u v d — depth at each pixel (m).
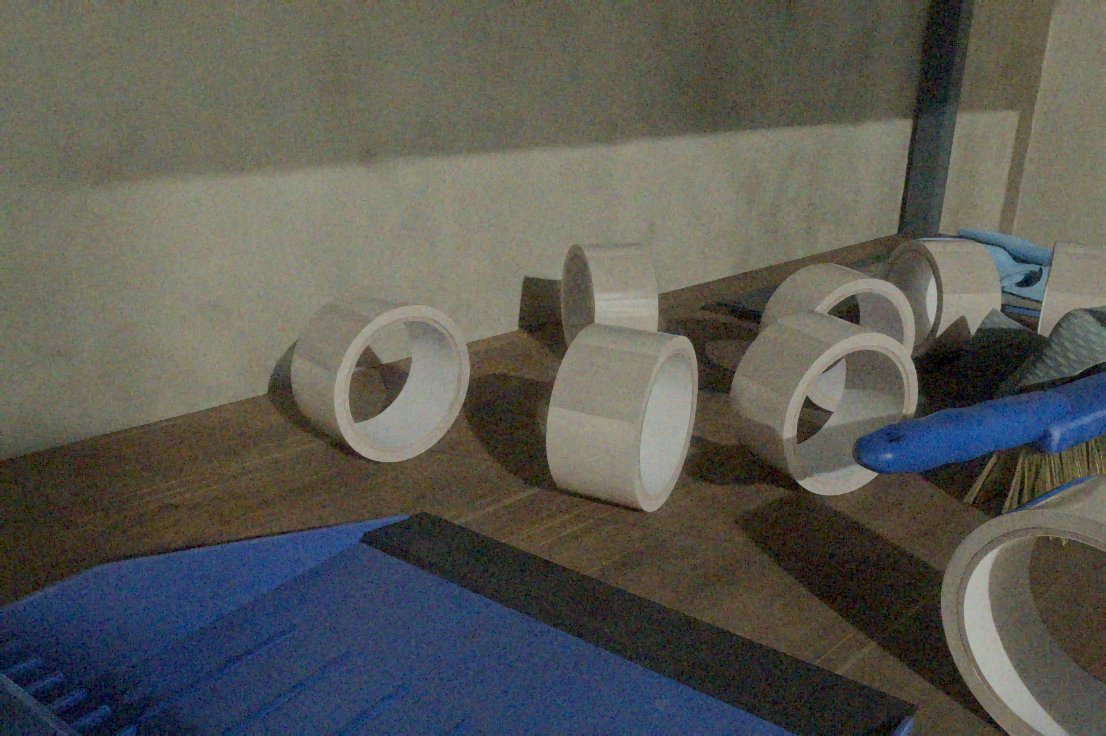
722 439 0.595
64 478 0.523
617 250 0.692
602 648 0.378
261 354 0.658
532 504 0.506
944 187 1.270
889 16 1.148
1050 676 0.355
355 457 0.558
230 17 0.585
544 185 0.810
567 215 0.838
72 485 0.516
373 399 0.648
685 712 0.343
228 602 0.396
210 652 0.372
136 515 0.485
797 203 1.105
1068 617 0.414
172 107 0.574
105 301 0.574
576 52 0.798
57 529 0.469
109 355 0.584
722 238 1.015
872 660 0.382
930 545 0.472
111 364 0.586
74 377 0.572
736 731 0.334
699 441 0.591
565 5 0.776
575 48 0.796
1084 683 0.356
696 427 0.613
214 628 0.387
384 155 0.689
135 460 0.548
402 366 0.715
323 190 0.660
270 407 0.630
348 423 0.521
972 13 1.201
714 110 0.950
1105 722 0.334
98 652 0.350
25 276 0.539
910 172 1.290
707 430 0.608
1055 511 0.311
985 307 0.714
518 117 0.770
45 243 0.542
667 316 0.863
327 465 0.546
